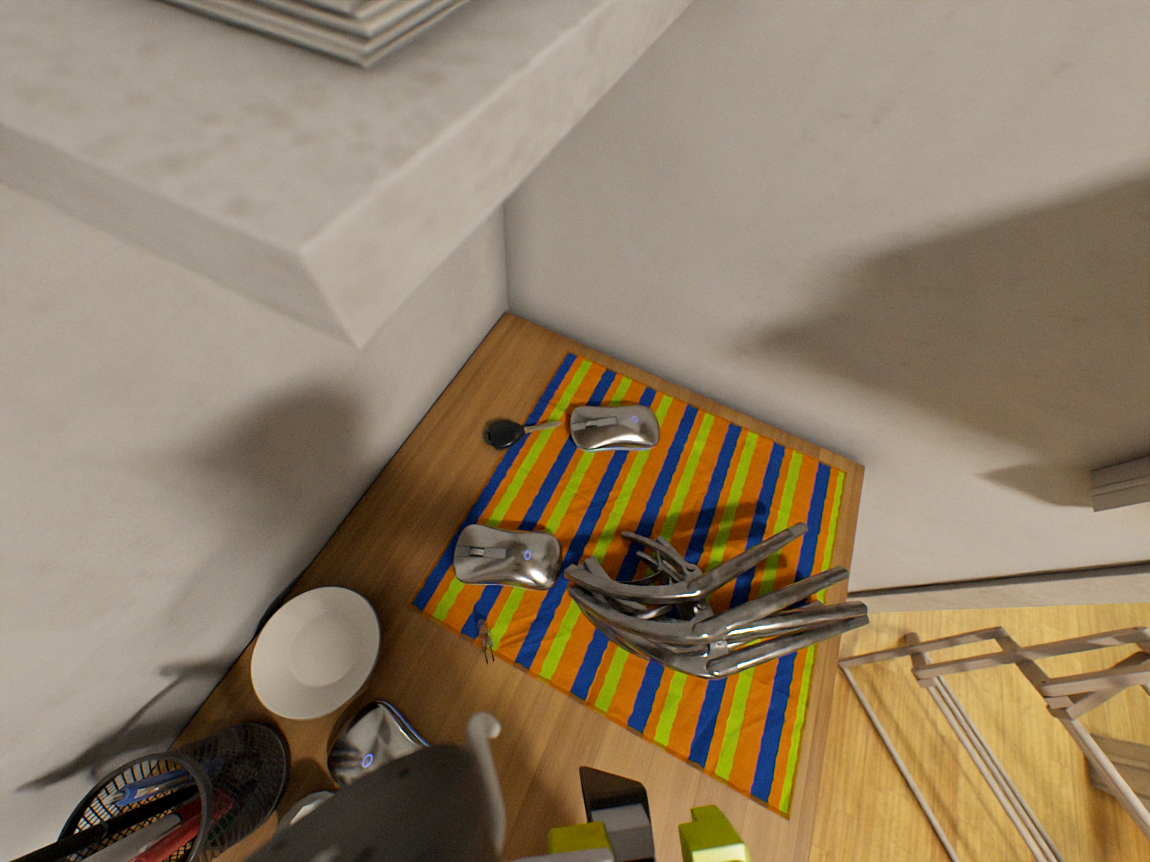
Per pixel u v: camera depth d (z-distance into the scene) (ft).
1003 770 3.647
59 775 0.812
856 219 0.979
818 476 1.573
